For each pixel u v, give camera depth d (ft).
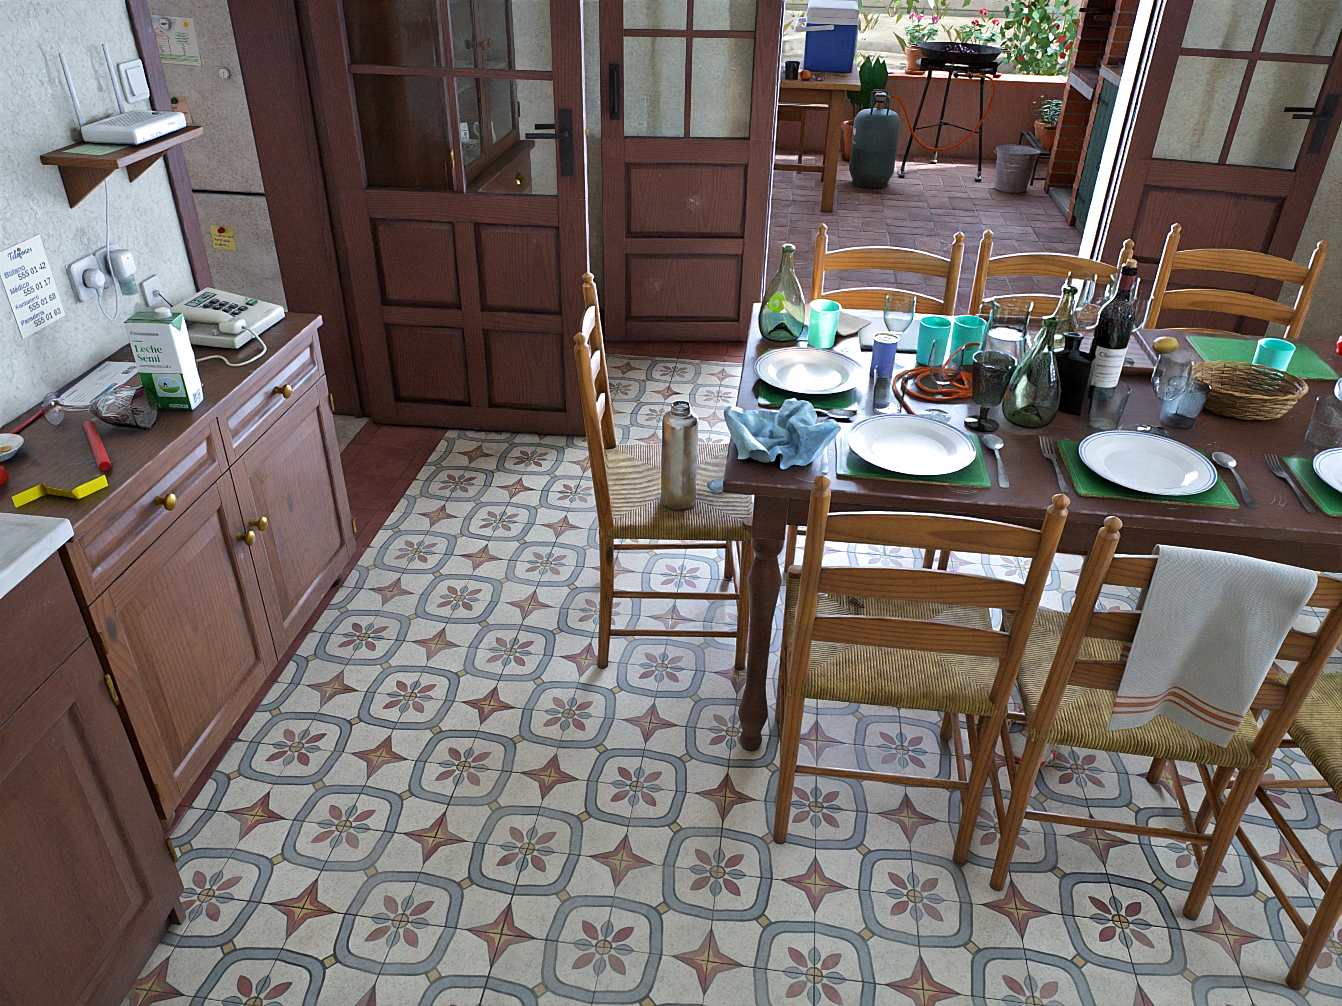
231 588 7.150
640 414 12.354
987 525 5.252
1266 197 12.205
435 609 9.006
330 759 7.463
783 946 6.230
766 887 6.592
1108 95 17.804
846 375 7.398
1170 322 13.231
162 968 6.026
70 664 4.948
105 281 7.104
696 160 12.925
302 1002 5.860
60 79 6.570
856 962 6.147
